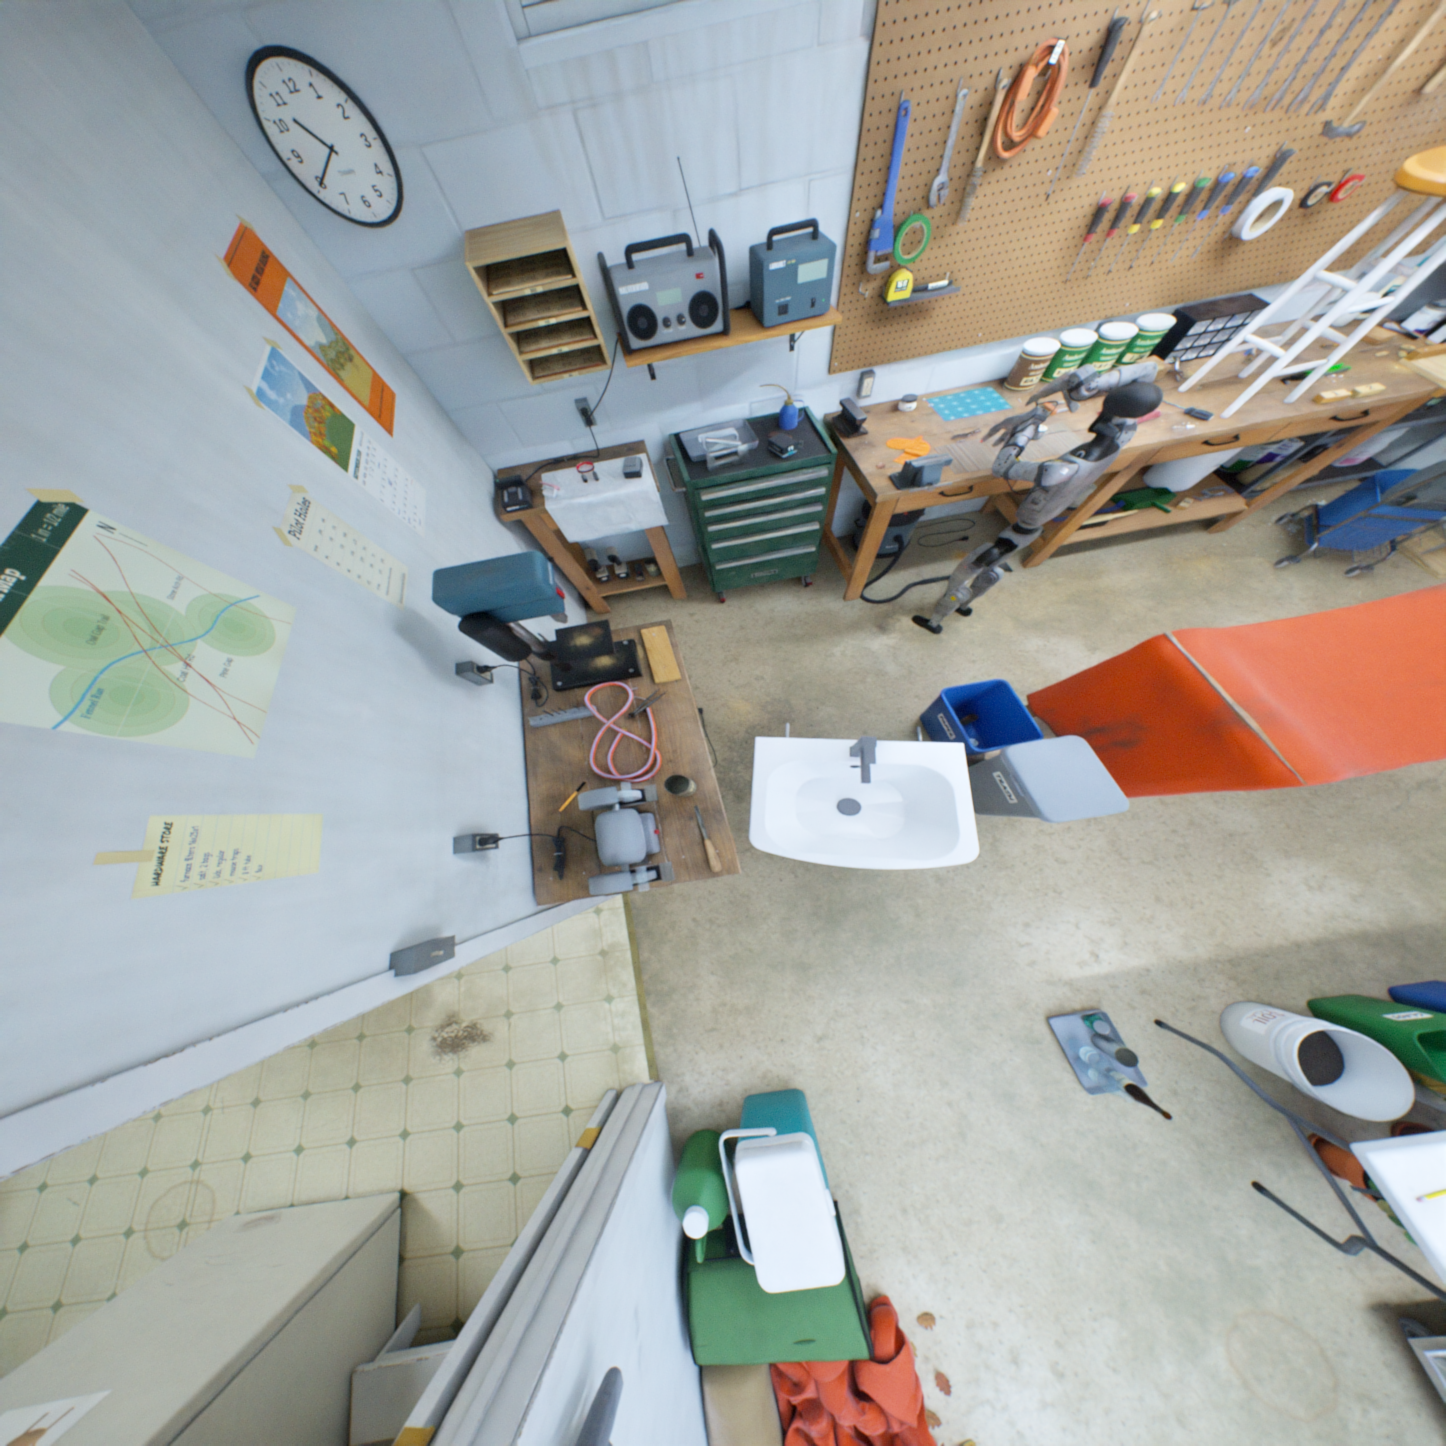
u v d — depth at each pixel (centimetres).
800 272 121.6
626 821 105.4
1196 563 232.6
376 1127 165.3
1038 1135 144.8
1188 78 109.0
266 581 72.0
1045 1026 156.7
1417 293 175.7
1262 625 146.7
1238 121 117.9
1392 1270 124.9
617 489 169.5
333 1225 142.6
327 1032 181.1
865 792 164.8
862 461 168.7
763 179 115.1
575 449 182.4
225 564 66.4
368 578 94.9
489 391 154.9
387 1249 144.0
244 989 53.1
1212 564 231.4
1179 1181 136.9
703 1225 124.5
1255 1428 116.1
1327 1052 137.9
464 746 109.5
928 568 250.8
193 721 56.4
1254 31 103.5
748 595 256.7
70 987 40.8
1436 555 217.0
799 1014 166.3
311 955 61.3
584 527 183.8
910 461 148.5
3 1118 35.2
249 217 93.7
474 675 117.3
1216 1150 138.9
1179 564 233.6
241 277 86.5
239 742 60.8
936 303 149.3
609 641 125.7
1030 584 238.5
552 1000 177.2
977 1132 146.7
